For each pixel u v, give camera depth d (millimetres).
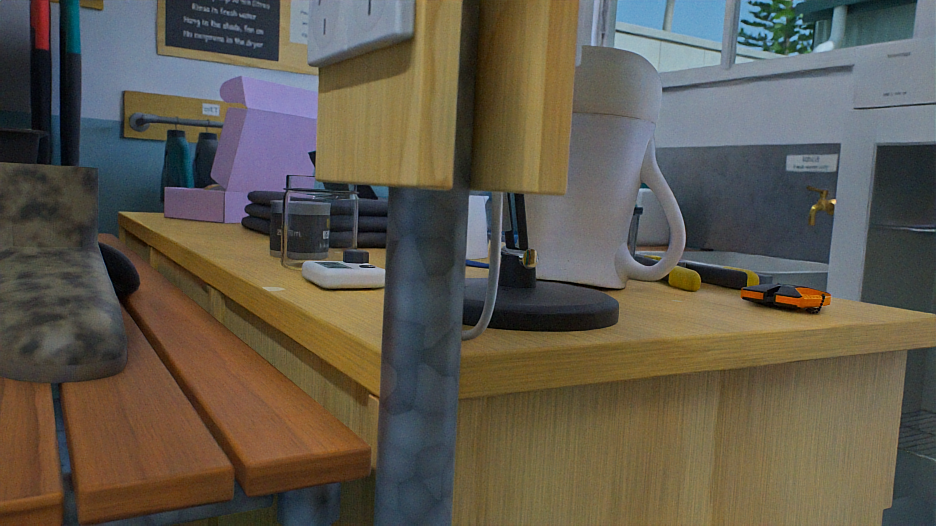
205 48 3360
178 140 2932
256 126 1506
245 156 1514
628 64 744
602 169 754
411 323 372
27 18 3022
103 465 383
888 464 751
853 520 725
